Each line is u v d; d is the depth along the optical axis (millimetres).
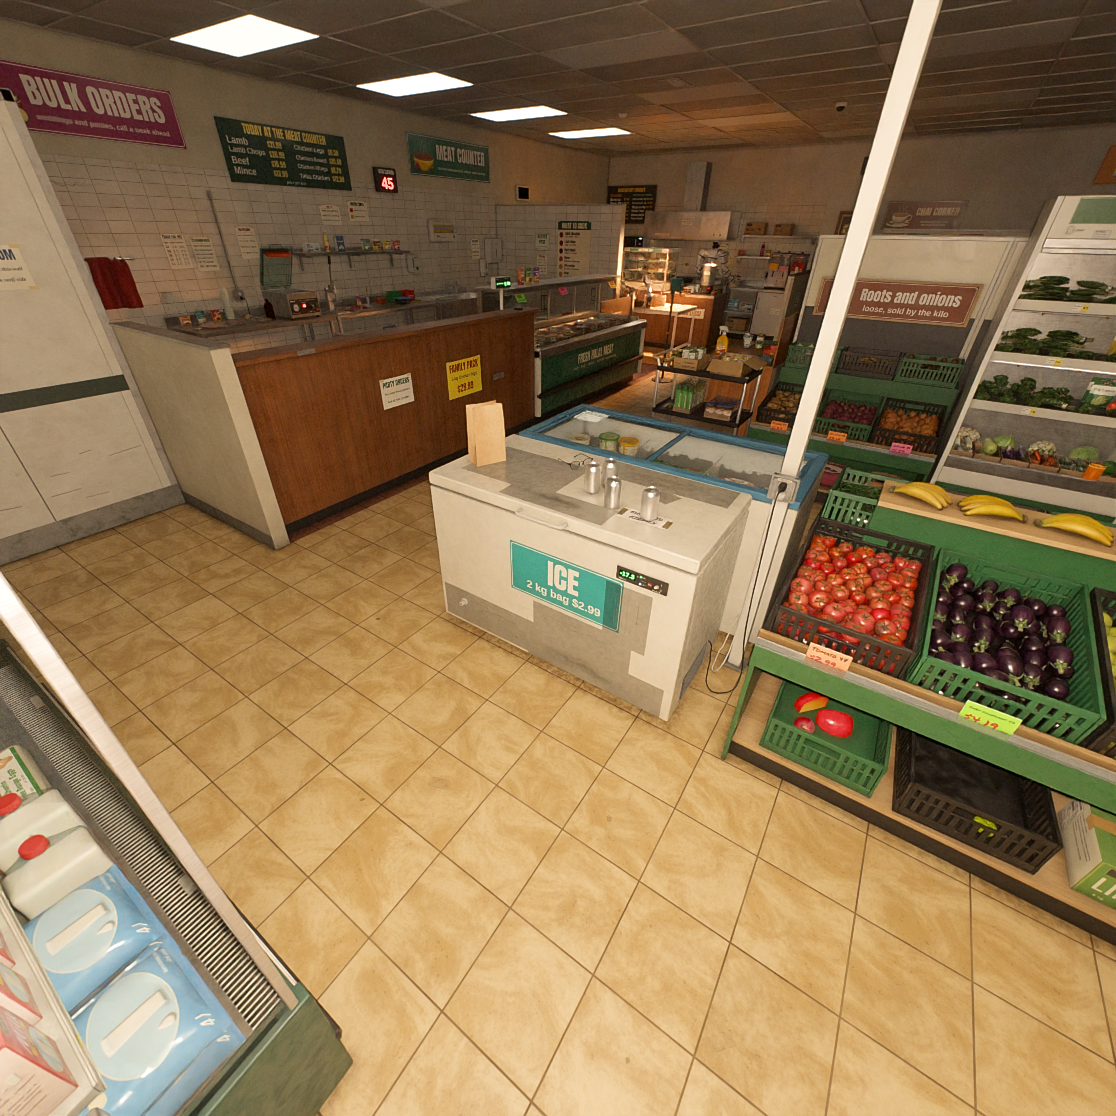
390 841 1795
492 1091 1284
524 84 5328
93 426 3339
